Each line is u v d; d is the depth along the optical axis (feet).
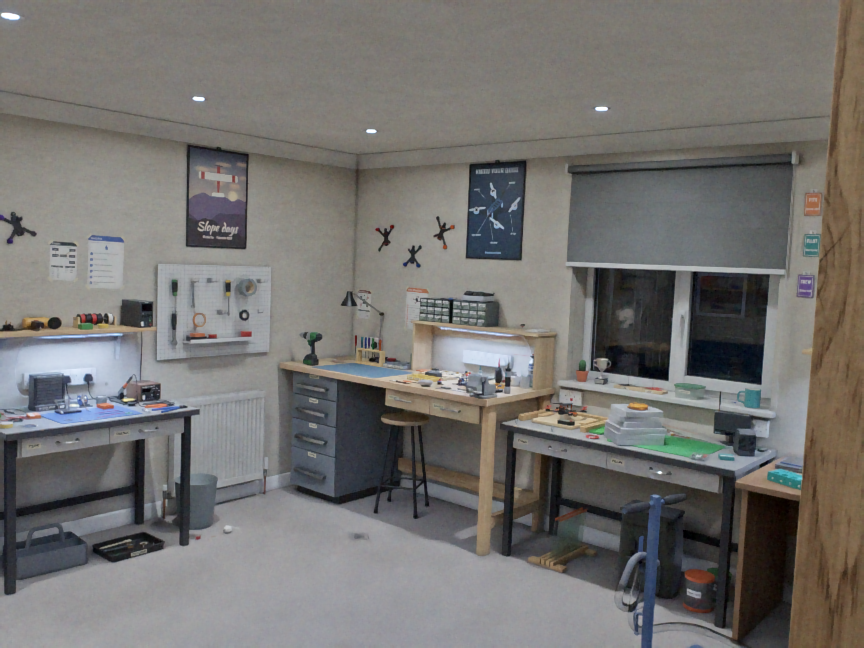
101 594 12.249
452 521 16.377
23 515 13.756
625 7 7.493
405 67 10.175
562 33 8.411
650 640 9.680
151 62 10.468
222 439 16.603
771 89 10.559
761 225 13.059
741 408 13.273
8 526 11.997
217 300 16.506
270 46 9.419
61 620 11.344
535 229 16.015
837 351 0.986
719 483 11.846
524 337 16.214
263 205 17.286
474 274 17.072
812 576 1.014
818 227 12.543
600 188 14.981
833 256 0.986
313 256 18.488
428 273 17.930
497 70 10.134
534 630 11.636
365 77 10.829
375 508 16.698
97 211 14.480
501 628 11.657
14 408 13.571
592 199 15.095
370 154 18.628
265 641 10.974
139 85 11.969
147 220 15.243
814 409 1.006
